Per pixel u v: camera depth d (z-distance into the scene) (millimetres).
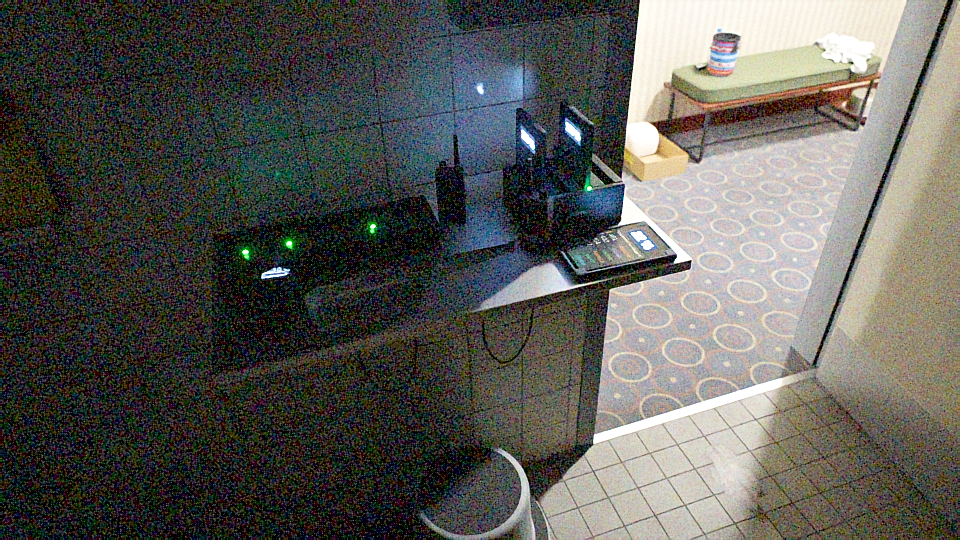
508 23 1150
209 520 1741
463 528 1446
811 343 2344
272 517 1816
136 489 1597
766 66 3593
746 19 3695
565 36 1297
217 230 1289
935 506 1878
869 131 1918
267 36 979
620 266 1184
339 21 1000
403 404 1732
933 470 1864
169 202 1226
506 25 1246
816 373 2330
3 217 1028
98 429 1462
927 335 1807
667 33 3582
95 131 1116
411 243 1244
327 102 1217
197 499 1684
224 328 1100
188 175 1210
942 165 1673
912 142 1750
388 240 1223
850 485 1960
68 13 1010
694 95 3471
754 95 3476
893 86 1812
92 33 1035
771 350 2435
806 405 2217
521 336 1734
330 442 1724
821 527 1852
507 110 1347
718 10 3604
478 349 1708
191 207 1245
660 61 3667
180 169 1199
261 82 1159
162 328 1371
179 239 1274
